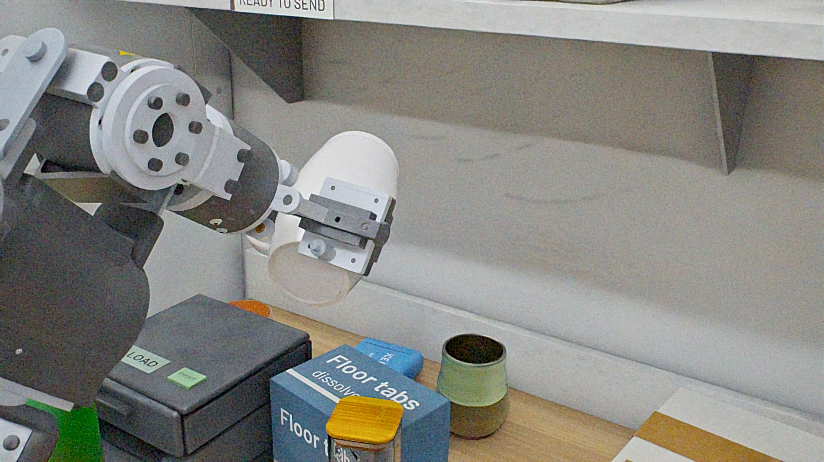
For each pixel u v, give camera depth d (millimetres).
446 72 890
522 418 888
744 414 697
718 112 619
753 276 765
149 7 938
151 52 954
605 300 863
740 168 742
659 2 587
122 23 911
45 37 298
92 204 927
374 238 389
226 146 352
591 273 863
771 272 755
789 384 777
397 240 1003
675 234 797
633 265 832
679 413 696
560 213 862
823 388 760
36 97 285
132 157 306
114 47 908
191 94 328
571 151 833
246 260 1149
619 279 846
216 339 776
